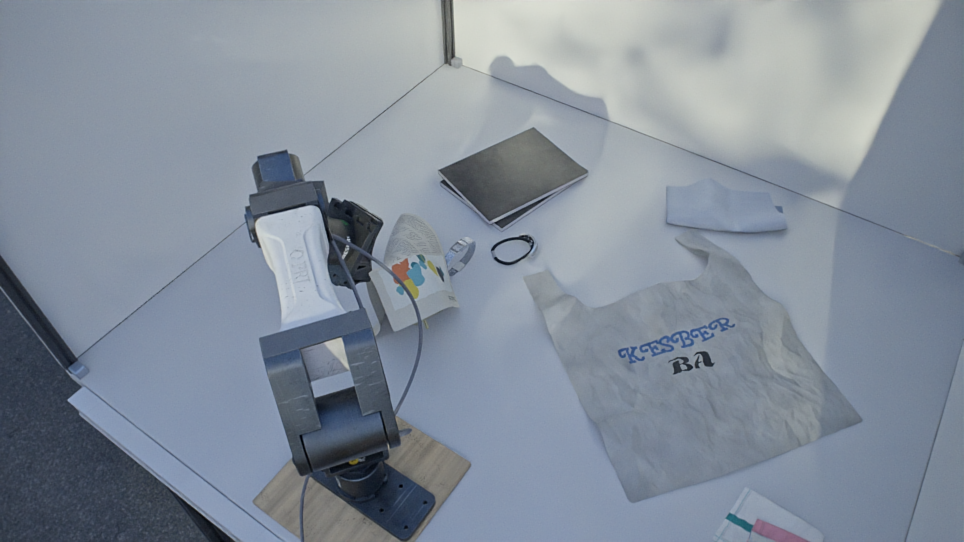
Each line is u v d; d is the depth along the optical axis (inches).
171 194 44.66
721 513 37.06
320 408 24.11
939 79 42.33
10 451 71.20
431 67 63.04
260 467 38.98
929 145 45.15
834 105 47.11
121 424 40.89
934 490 35.43
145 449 39.85
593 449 39.54
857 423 40.39
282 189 29.57
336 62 52.34
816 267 48.14
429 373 42.89
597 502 37.54
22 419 73.60
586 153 56.10
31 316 38.94
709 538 36.21
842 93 46.29
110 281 43.50
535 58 59.08
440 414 41.06
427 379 42.62
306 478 36.58
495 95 61.23
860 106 46.15
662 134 56.64
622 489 37.99
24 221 37.10
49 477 69.36
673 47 51.22
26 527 66.06
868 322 45.07
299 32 47.95
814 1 43.66
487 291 47.02
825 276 47.61
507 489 38.06
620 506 37.38
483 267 48.39
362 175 54.63
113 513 66.96
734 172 54.52
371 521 36.50
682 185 53.60
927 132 44.71
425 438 39.57
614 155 55.92
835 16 43.51
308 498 37.33
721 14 47.61
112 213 41.55
